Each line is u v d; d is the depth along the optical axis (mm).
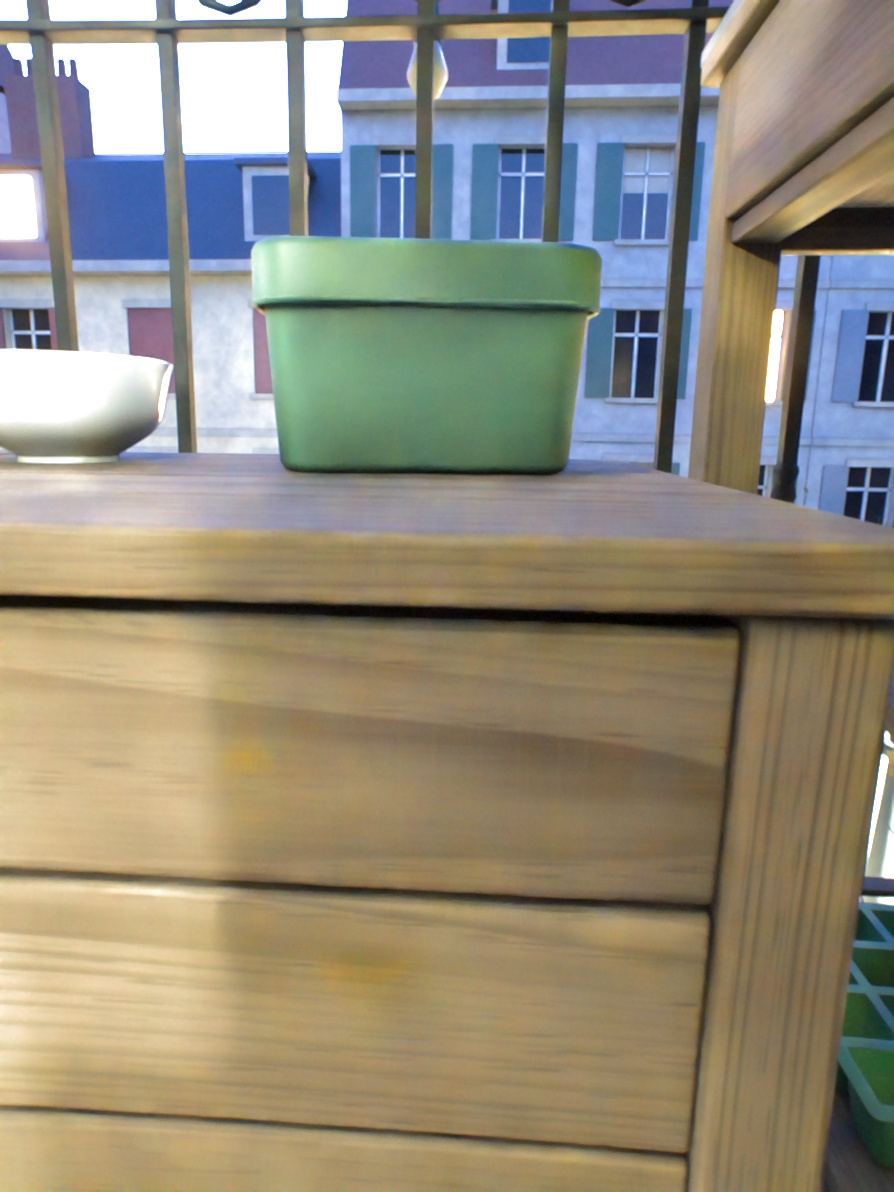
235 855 218
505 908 217
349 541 183
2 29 603
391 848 215
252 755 211
